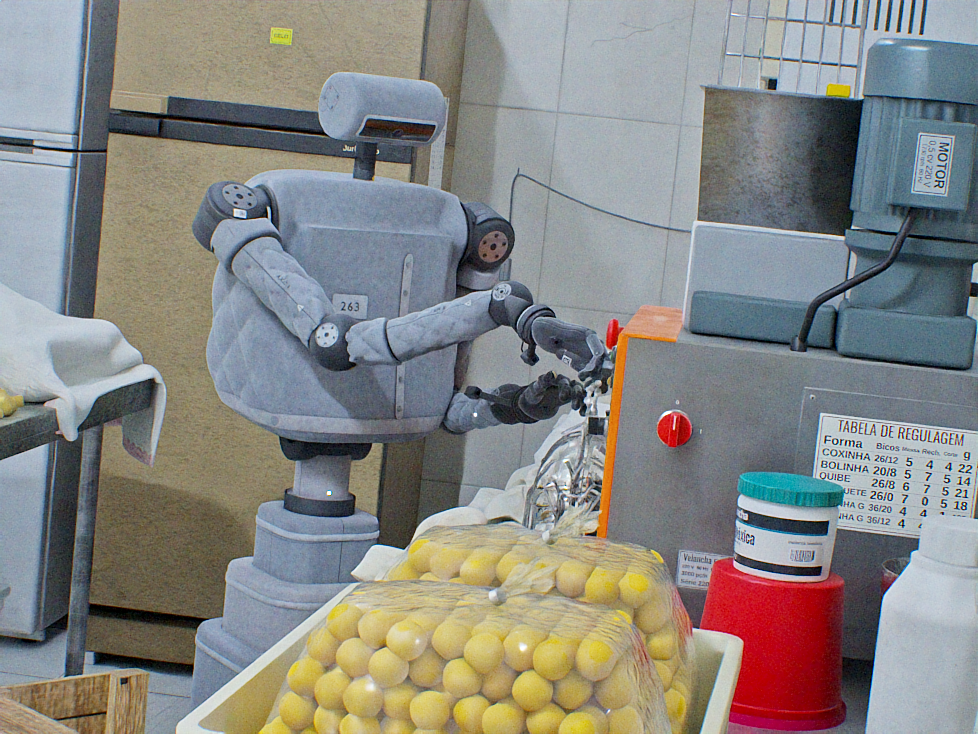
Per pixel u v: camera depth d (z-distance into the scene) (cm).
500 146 548.8
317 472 364.6
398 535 525.4
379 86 348.9
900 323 215.2
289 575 360.9
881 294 216.9
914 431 215.4
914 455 215.7
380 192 354.8
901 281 215.9
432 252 359.5
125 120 482.7
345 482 367.5
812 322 217.0
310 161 481.6
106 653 515.4
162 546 495.7
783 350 217.7
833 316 223.0
